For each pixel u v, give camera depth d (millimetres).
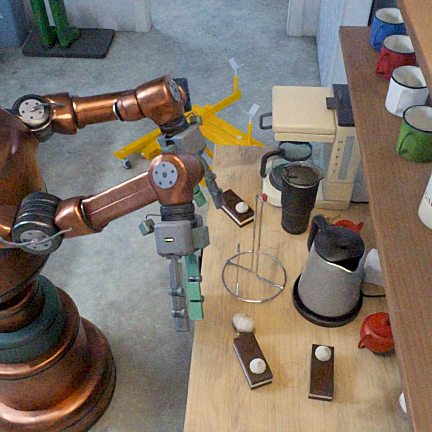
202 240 968
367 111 1221
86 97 1456
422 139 1057
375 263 1422
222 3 4575
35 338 1729
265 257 1523
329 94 1525
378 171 1082
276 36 4188
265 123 3430
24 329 1724
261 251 1538
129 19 4182
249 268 1497
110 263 2658
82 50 3981
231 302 1420
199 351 1321
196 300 1048
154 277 2599
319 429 1190
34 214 1098
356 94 1267
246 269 1479
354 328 1365
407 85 1233
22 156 1312
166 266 2644
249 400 1236
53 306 1785
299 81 3758
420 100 1171
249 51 4035
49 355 1793
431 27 808
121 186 1070
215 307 1409
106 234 2789
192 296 1044
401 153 1083
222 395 1244
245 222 1596
